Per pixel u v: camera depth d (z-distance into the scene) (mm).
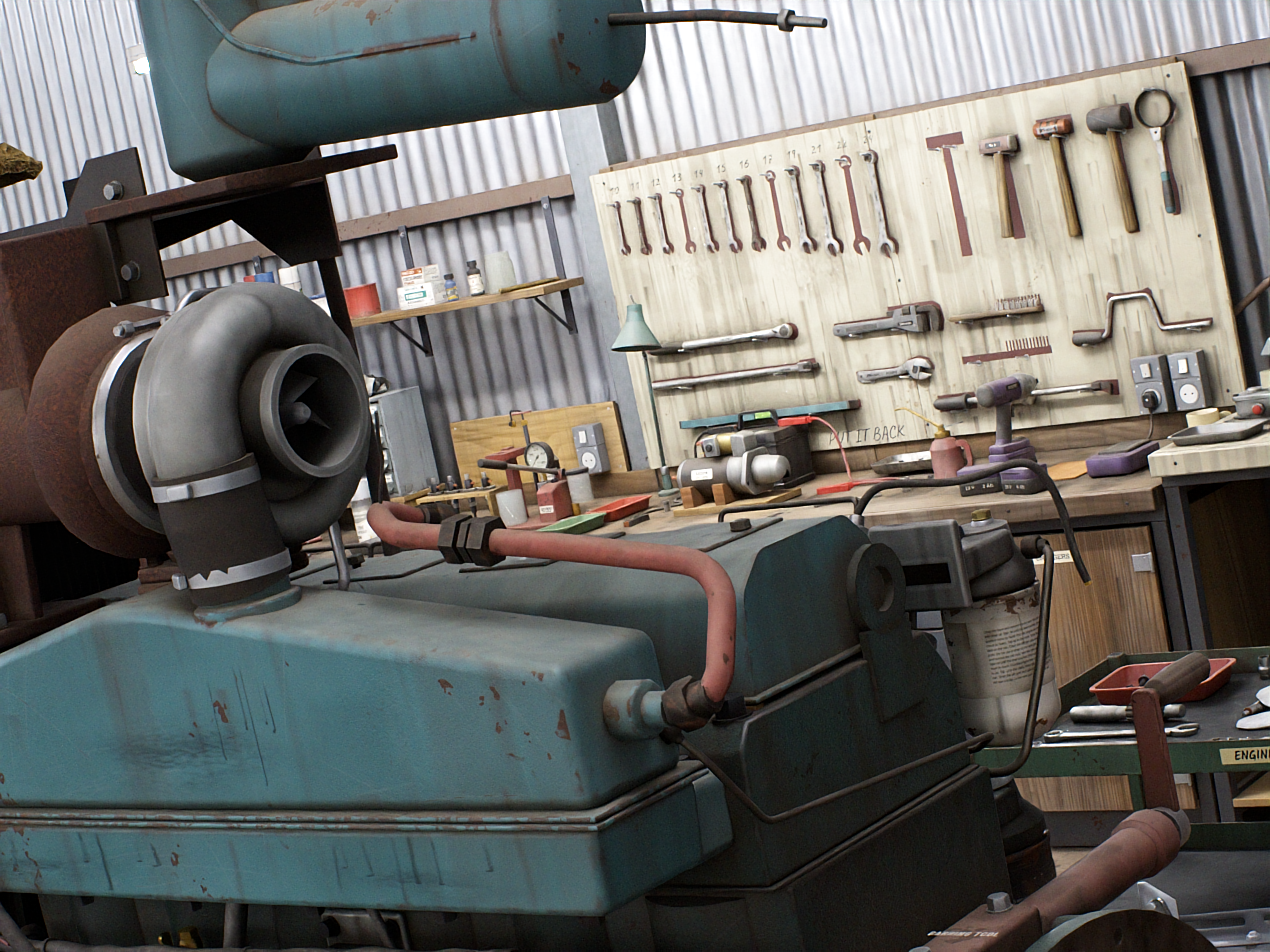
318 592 1854
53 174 9337
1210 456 5943
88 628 1891
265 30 1902
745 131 7496
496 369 8271
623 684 1652
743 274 7451
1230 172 6637
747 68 7458
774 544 1836
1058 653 6334
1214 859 4475
